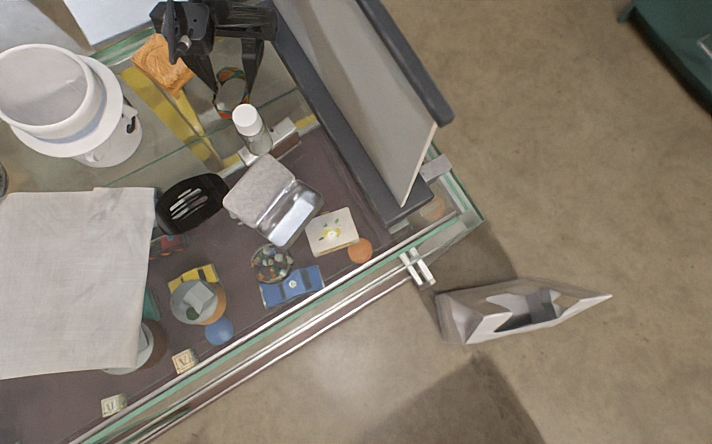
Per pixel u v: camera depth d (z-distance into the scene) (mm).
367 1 352
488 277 1577
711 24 1531
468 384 1498
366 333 1530
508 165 1671
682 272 1590
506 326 1540
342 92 571
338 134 630
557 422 1477
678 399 1500
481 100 1729
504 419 1476
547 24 1803
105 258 615
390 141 488
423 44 1779
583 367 1515
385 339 1526
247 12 583
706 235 1620
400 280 1173
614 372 1513
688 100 1733
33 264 613
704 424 1487
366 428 1464
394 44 344
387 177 585
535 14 1813
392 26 347
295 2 556
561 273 1584
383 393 1488
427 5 1818
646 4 1661
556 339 1534
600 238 1613
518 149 1686
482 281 1574
